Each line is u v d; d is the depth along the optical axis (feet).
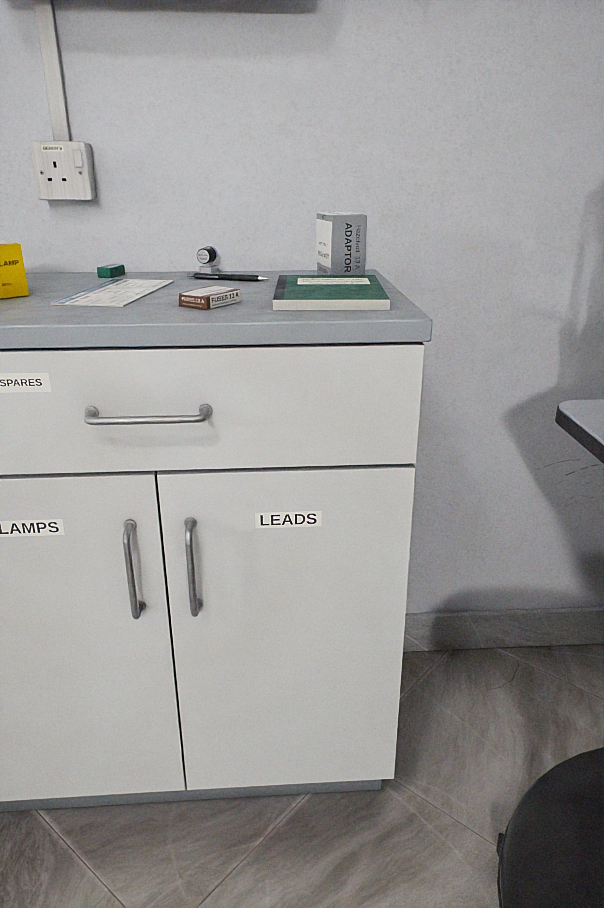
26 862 3.580
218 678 3.325
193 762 3.537
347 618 3.228
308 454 2.870
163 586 3.091
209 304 2.832
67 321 2.633
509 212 3.902
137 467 2.845
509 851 1.874
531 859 1.812
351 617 3.227
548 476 4.613
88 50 3.457
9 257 3.027
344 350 2.697
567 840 1.825
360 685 3.399
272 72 3.546
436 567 4.856
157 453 2.825
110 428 2.768
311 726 3.488
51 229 3.785
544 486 4.643
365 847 3.645
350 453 2.881
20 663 3.213
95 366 2.661
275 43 3.495
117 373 2.678
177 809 3.861
